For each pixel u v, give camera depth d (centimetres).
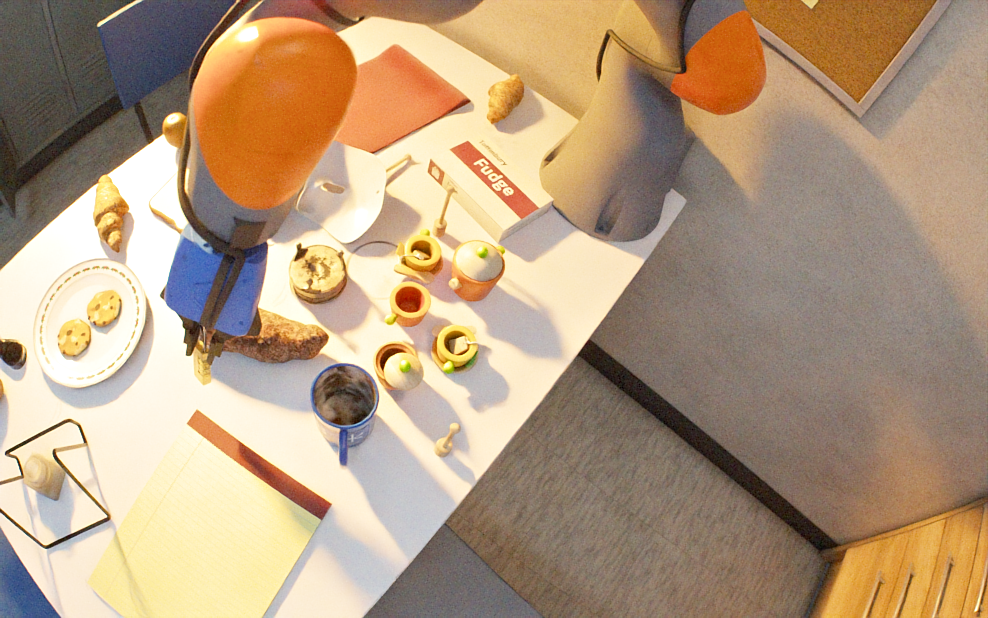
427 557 89.2
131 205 75.5
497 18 105.0
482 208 86.3
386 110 96.2
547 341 81.9
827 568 150.6
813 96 75.9
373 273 80.4
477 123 100.5
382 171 83.2
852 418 113.5
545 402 159.0
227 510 59.2
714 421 148.9
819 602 140.9
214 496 59.5
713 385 139.7
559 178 92.0
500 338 80.3
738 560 147.7
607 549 141.9
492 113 99.0
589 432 157.6
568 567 137.3
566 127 106.0
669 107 79.5
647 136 79.0
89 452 57.2
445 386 74.9
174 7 96.2
